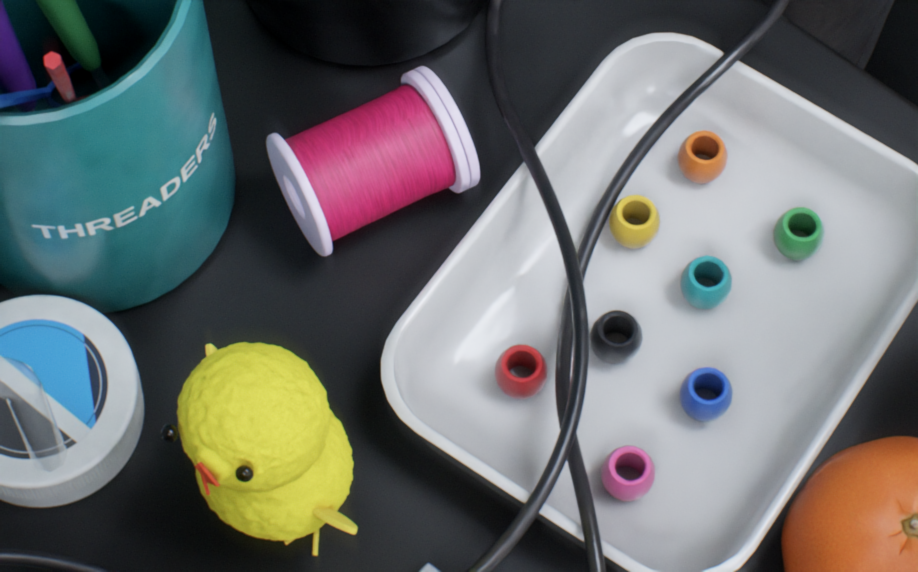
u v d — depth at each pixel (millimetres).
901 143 531
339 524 434
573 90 537
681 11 551
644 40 520
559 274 507
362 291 507
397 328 478
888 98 538
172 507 477
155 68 424
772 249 511
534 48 544
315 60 541
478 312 500
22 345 478
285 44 543
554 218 486
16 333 479
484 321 500
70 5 461
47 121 415
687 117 530
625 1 552
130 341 498
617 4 551
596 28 547
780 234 502
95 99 417
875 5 874
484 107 534
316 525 444
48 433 466
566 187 517
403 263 511
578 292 476
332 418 450
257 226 515
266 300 505
